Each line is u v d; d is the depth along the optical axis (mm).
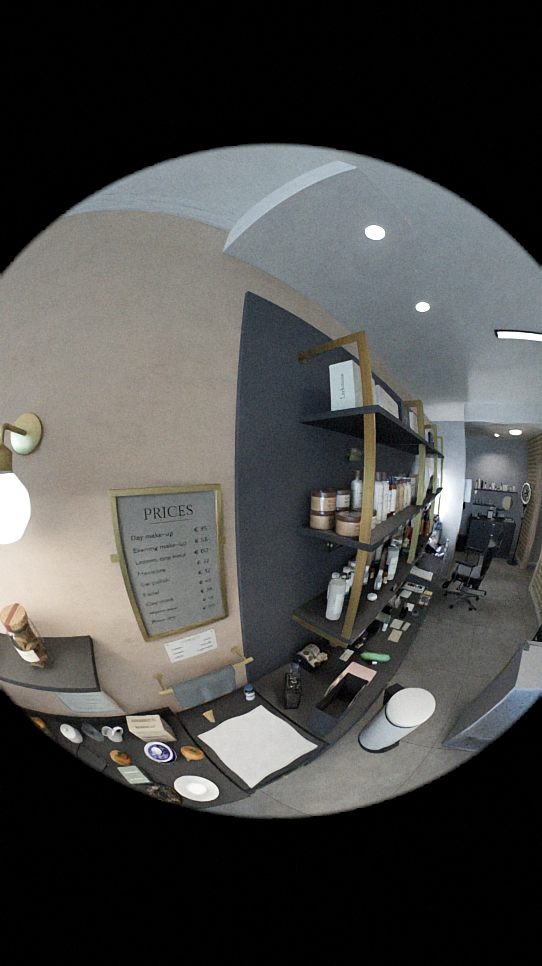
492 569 2367
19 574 193
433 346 909
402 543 1366
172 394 445
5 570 162
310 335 722
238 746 288
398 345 1021
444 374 1223
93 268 197
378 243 323
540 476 1732
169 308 391
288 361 653
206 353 486
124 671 338
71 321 230
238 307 524
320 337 765
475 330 790
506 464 2804
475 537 3171
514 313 365
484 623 1288
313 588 836
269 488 637
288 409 667
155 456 436
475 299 508
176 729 315
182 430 473
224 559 571
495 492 3055
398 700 564
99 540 353
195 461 502
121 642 355
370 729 529
